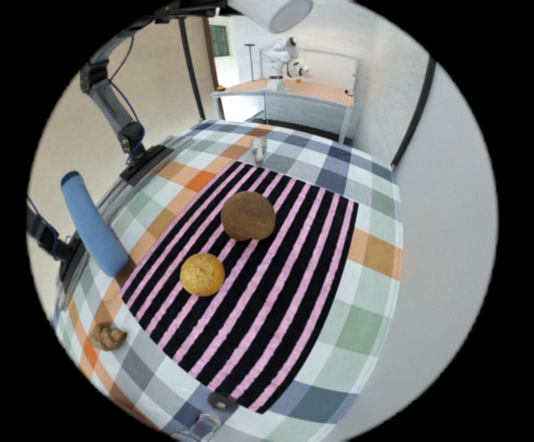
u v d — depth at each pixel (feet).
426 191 0.638
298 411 0.340
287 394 0.418
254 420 0.314
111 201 1.133
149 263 0.829
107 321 0.570
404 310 0.500
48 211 1.436
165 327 0.613
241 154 1.418
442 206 0.453
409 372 0.199
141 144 1.214
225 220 0.762
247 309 0.685
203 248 0.881
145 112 3.792
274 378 0.473
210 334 0.611
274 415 0.335
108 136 2.928
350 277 0.743
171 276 0.785
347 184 1.133
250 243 0.887
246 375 0.487
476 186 0.186
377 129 2.605
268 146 1.476
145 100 3.493
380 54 1.813
